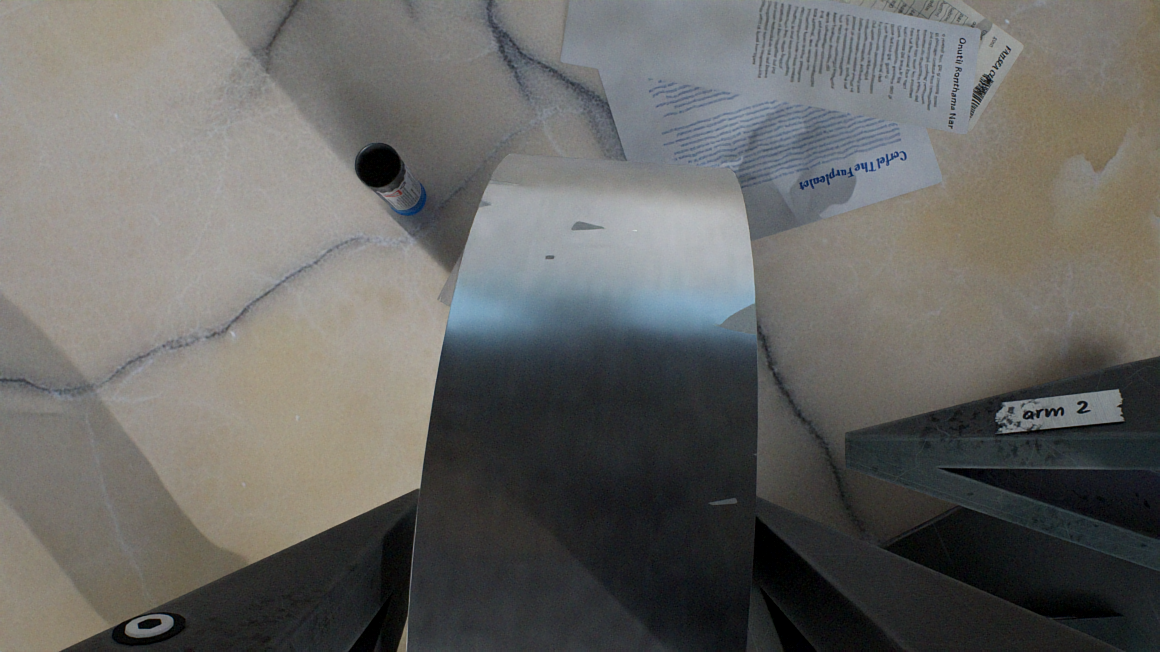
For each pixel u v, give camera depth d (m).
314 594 0.075
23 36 0.491
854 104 0.521
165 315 0.491
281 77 0.500
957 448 0.141
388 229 0.501
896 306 0.520
